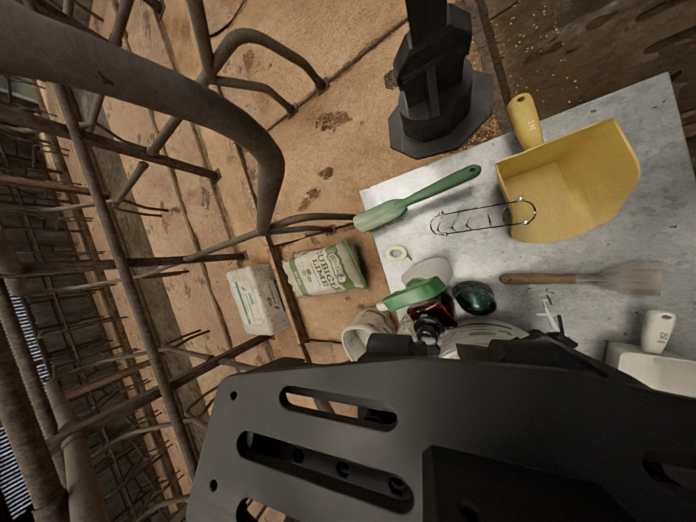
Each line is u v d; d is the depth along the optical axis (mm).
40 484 566
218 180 1832
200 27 749
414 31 208
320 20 1045
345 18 981
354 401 54
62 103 1074
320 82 1064
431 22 202
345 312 1320
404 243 457
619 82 737
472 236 388
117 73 174
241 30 791
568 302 336
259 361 1992
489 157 353
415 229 439
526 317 368
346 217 938
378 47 933
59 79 167
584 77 776
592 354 333
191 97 210
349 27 976
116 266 1102
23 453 558
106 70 170
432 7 188
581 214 308
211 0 1400
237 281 1466
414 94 302
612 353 301
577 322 335
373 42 941
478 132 803
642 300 295
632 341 307
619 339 314
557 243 329
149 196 2622
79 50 157
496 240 370
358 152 1074
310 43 1098
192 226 2048
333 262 1020
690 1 643
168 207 2393
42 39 147
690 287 271
